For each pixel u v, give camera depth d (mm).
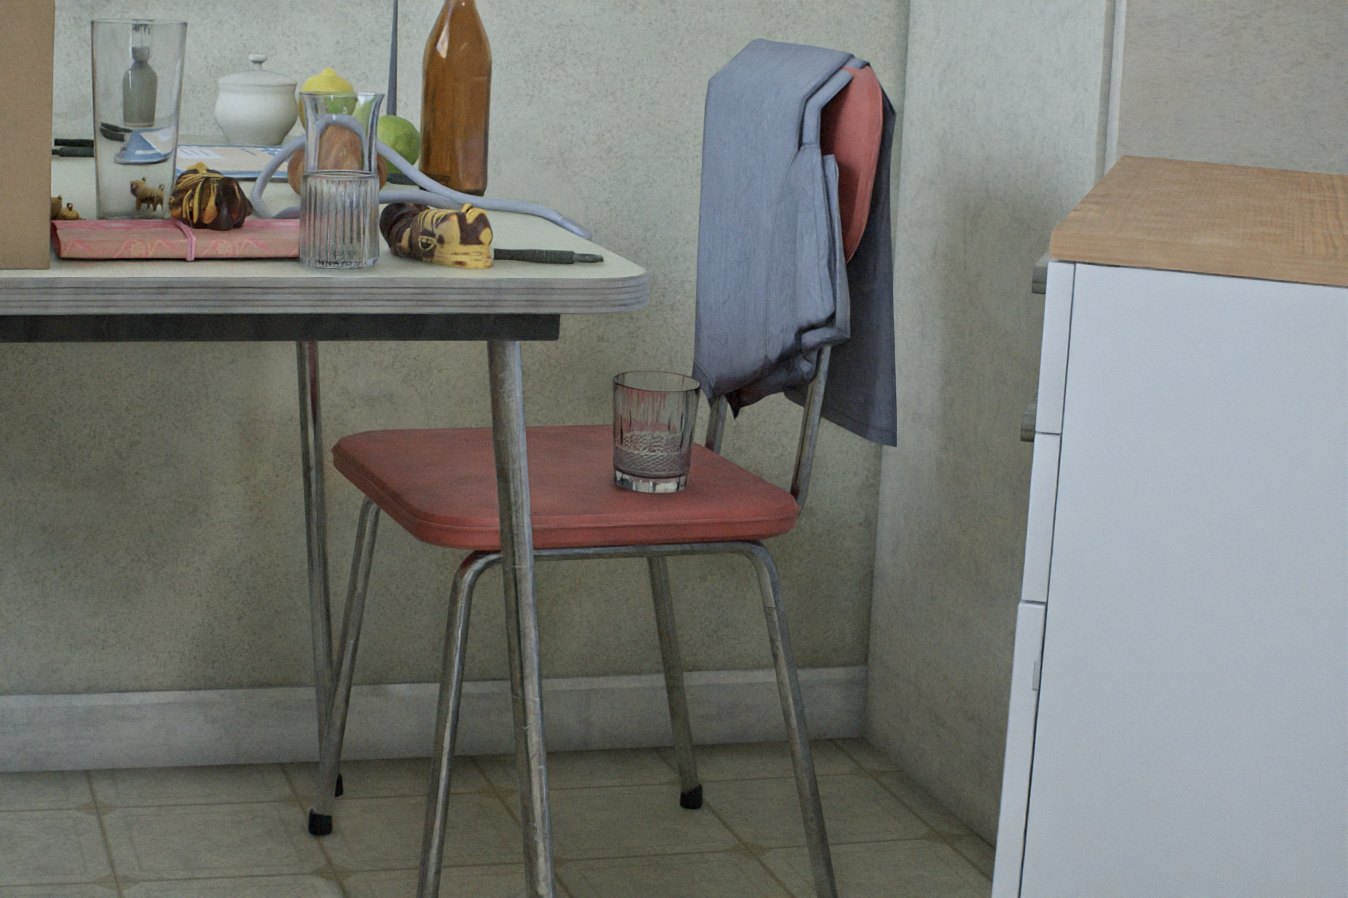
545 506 2455
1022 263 2824
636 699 3193
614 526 2459
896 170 3162
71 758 2998
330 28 2923
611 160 3054
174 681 3031
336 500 3043
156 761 3029
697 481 2586
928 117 3063
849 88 2527
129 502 2970
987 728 2930
